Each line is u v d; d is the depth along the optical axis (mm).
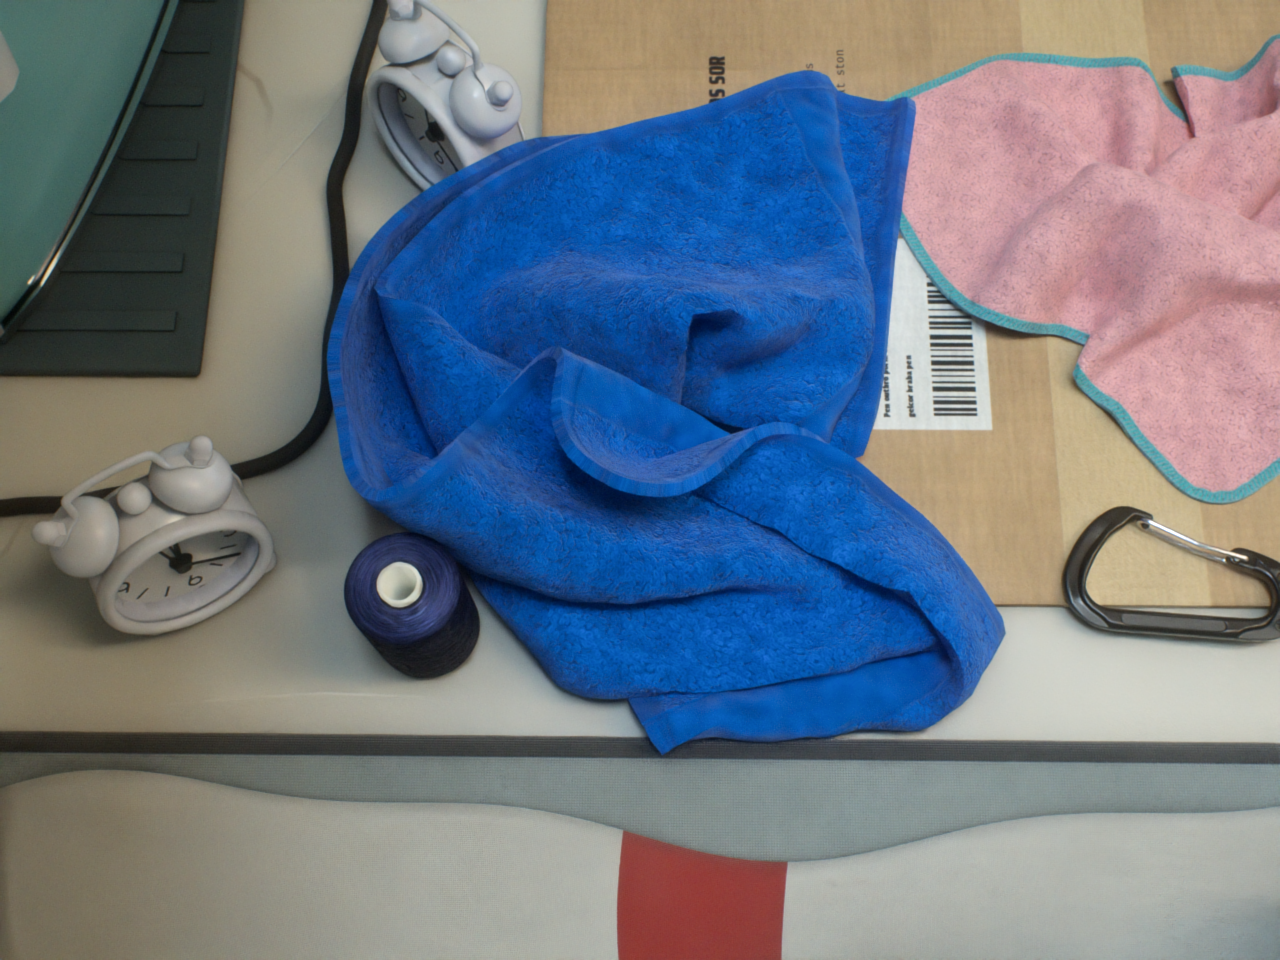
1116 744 484
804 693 486
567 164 529
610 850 472
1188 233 500
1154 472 520
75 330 542
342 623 511
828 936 463
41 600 515
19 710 503
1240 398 523
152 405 538
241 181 568
